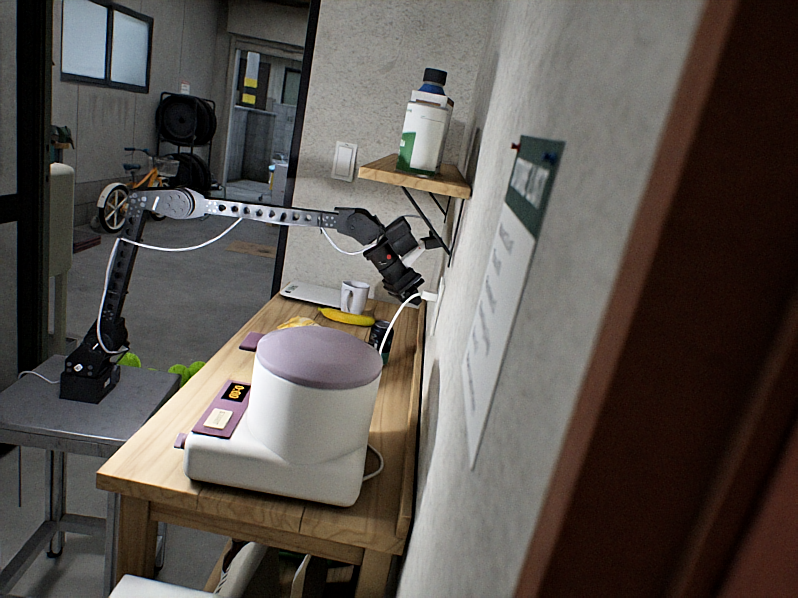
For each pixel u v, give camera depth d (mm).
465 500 433
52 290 3453
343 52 1653
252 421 810
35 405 1224
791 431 192
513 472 309
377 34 1632
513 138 587
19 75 1692
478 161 962
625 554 224
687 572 212
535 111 485
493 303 486
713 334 196
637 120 230
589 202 273
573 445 226
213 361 1184
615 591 229
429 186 939
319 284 1859
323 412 761
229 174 9262
